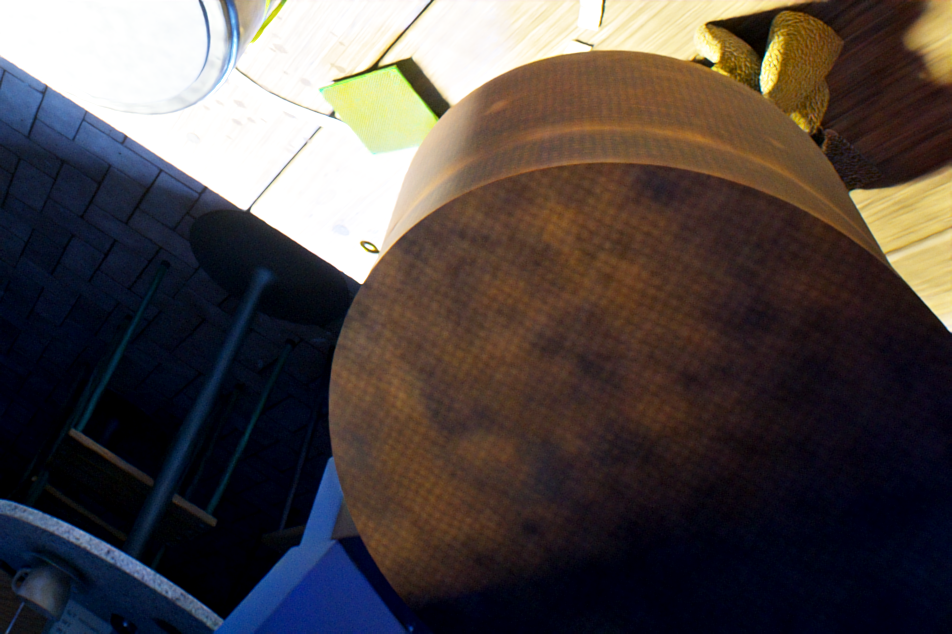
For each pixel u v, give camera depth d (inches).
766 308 3.27
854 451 3.22
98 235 93.57
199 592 171.93
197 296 92.83
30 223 98.68
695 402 3.39
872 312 3.15
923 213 11.59
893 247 12.13
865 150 11.36
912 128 10.89
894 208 11.73
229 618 4.49
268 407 102.84
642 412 3.47
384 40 13.70
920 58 10.28
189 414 73.10
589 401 3.54
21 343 124.52
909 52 10.29
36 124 84.30
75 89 13.44
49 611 58.88
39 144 86.52
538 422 3.62
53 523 57.65
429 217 3.69
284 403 100.19
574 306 3.52
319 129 16.00
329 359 86.02
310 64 14.77
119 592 59.95
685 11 11.21
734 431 3.36
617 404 3.50
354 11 13.58
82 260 99.09
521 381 3.63
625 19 11.65
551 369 3.58
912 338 3.11
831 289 3.19
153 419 120.57
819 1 10.37
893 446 3.17
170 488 69.18
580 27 12.03
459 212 3.64
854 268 3.15
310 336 87.82
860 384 3.19
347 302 80.14
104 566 57.00
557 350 3.56
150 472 136.62
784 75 10.13
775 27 10.48
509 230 3.58
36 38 12.94
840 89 10.97
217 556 150.45
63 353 120.05
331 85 14.61
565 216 3.49
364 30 13.75
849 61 10.68
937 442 3.13
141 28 11.73
